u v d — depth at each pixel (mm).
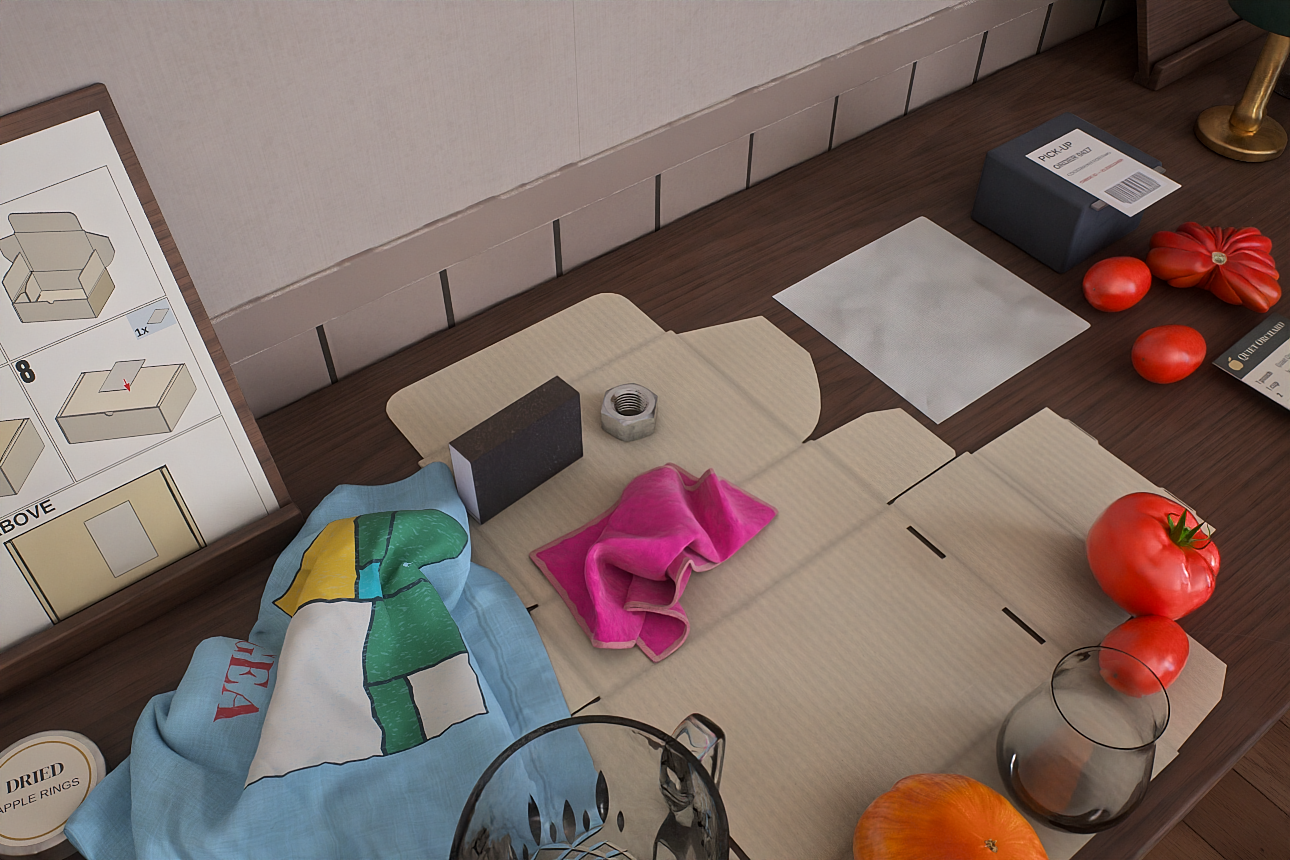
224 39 690
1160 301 982
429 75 799
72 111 645
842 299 981
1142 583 707
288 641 675
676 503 770
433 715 689
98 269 678
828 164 1124
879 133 1163
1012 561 786
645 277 1002
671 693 715
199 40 680
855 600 764
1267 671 727
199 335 724
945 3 1125
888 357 931
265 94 729
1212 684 718
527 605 761
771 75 1027
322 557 720
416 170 843
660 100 958
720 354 930
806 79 1052
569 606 758
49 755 663
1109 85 1233
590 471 843
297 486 836
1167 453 859
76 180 657
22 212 645
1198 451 860
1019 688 717
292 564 755
